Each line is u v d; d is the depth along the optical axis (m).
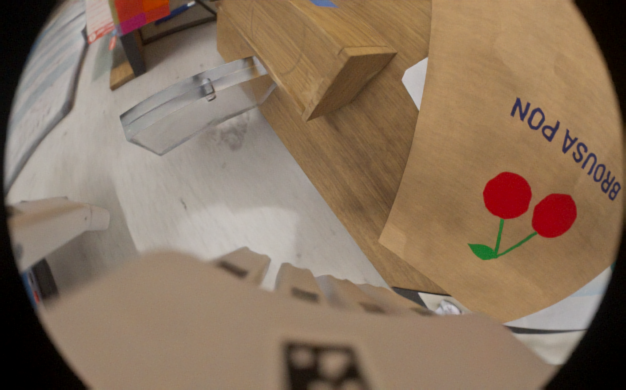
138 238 0.184
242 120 0.303
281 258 0.252
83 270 0.111
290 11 0.083
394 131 0.133
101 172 0.179
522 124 0.054
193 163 0.252
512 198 0.073
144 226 0.194
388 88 0.117
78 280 0.096
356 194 0.215
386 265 0.243
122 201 0.187
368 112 0.143
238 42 0.235
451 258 0.138
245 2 0.103
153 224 0.201
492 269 0.099
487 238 0.098
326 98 0.108
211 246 0.225
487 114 0.070
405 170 0.141
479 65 0.060
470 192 0.100
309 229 0.280
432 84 0.088
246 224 0.253
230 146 0.282
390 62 0.104
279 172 0.295
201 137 0.269
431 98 0.093
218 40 0.290
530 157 0.056
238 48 0.246
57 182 0.116
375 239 0.231
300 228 0.277
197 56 0.317
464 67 0.067
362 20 0.094
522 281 0.072
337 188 0.240
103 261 0.141
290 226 0.273
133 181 0.205
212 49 0.336
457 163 0.100
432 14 0.062
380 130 0.143
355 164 0.190
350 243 0.294
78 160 0.156
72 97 0.154
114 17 0.100
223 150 0.276
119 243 0.166
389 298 0.058
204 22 0.356
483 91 0.066
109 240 0.158
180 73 0.290
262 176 0.284
